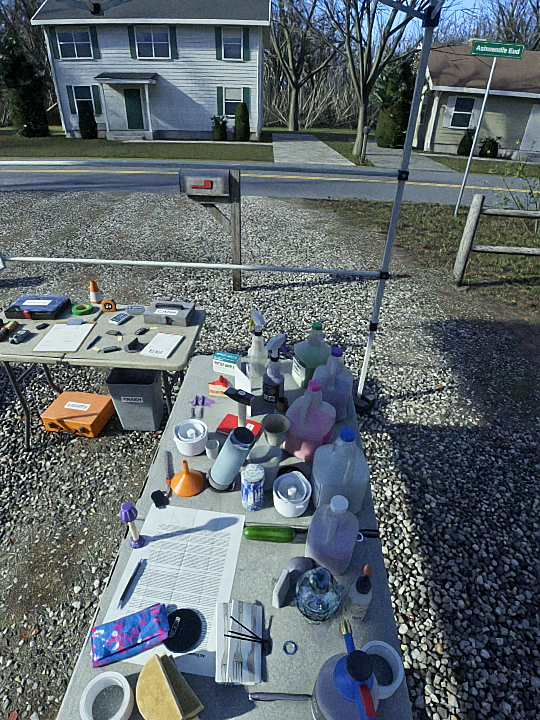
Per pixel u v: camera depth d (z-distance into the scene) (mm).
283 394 1617
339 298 4285
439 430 2580
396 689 816
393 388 2958
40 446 2354
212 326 3661
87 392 2793
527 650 1496
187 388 1687
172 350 1930
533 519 2012
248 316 3872
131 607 944
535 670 1442
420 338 3593
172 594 975
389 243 2121
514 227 7303
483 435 2550
